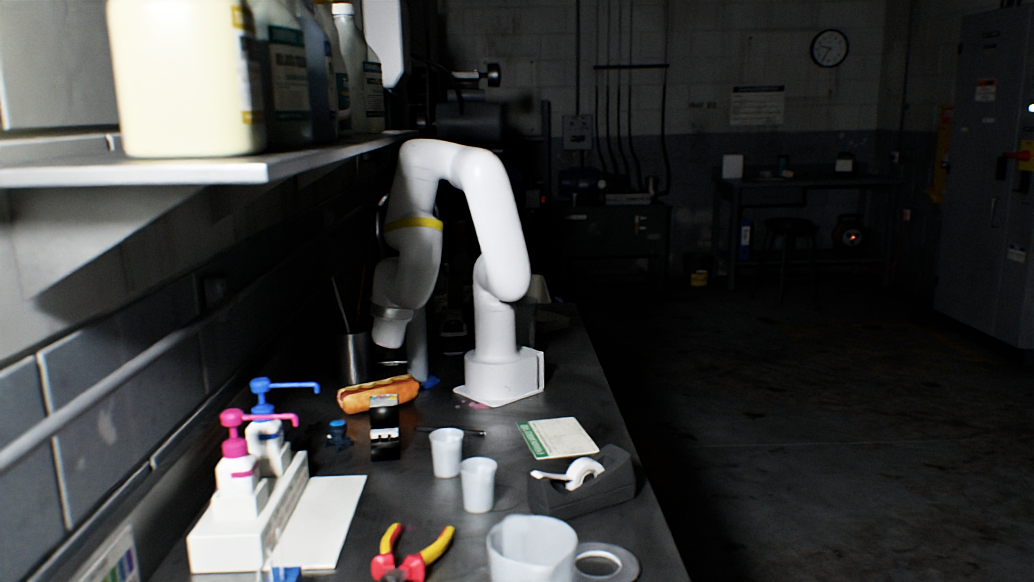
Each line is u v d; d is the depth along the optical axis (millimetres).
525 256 1380
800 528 2787
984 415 3759
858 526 2795
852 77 6594
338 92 1253
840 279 6710
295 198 1768
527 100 6552
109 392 819
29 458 760
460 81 3597
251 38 737
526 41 6447
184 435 1131
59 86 827
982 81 4675
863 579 2484
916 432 3580
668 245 6867
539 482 1048
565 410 1456
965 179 4878
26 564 750
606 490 1093
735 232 6258
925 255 5970
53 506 799
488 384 1492
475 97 3391
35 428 702
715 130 6657
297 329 1663
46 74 803
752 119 6637
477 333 1510
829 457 3340
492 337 1492
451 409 1471
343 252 2279
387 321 1422
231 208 1242
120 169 630
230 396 1276
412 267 1362
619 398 4036
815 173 6745
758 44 6510
